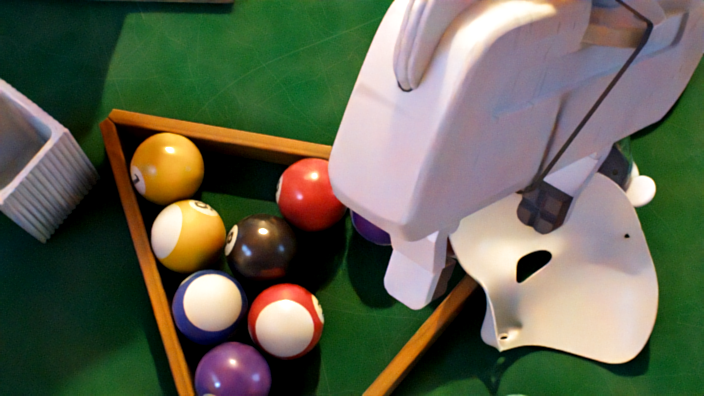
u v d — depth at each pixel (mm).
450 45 345
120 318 943
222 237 922
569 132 427
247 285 947
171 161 921
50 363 935
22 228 969
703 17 475
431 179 355
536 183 424
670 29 467
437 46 346
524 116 387
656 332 924
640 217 951
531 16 357
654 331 924
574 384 914
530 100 391
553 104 402
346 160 368
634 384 912
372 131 361
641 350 920
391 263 428
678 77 494
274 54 1006
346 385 921
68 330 942
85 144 988
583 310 924
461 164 366
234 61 1005
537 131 402
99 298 949
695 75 986
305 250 954
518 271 942
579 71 413
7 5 1029
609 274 919
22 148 973
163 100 997
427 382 919
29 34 1020
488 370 920
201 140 957
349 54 1003
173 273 952
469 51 342
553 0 371
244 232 904
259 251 897
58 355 936
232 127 988
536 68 382
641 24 401
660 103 494
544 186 498
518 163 403
